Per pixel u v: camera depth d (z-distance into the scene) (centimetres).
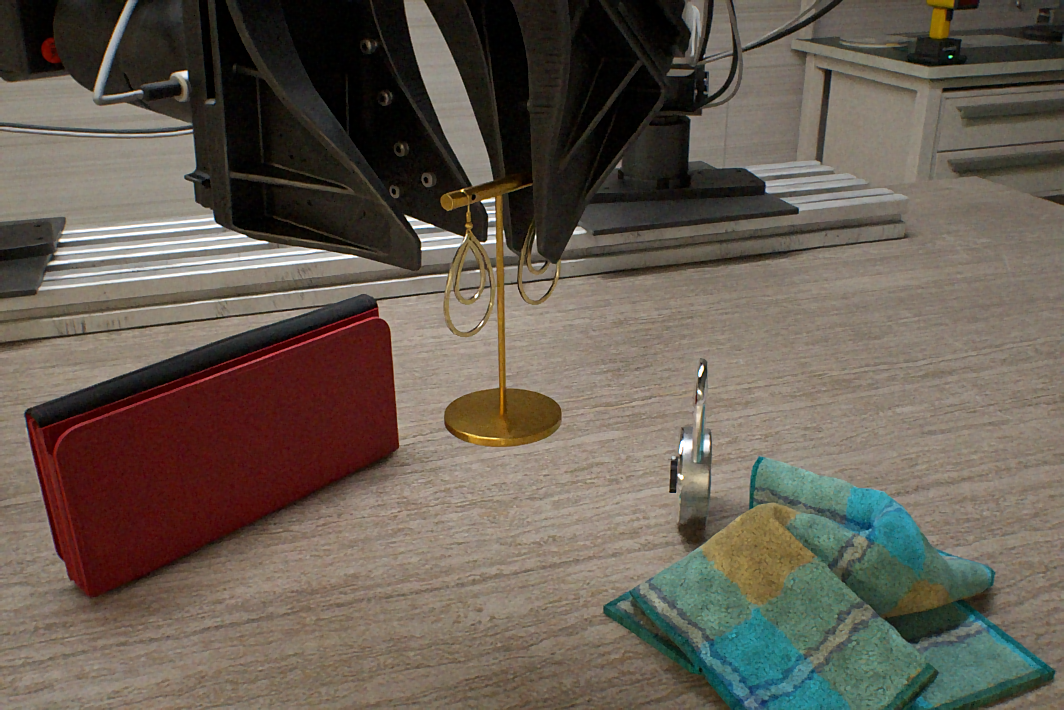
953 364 69.1
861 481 55.2
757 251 91.0
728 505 53.2
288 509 53.3
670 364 69.7
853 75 259.2
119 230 86.9
